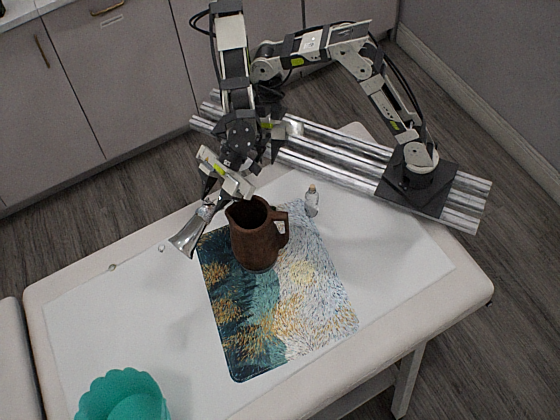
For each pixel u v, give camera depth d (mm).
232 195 1187
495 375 1879
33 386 1263
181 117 2561
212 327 1289
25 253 2376
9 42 1932
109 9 2010
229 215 1252
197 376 1223
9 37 1920
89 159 2454
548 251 2140
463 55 2504
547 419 1773
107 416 1183
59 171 2415
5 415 1207
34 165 2328
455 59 2571
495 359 1912
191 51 2353
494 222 2243
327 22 2635
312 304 1298
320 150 1546
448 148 2499
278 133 1309
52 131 2265
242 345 1254
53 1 1900
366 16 2739
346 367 1203
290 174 1544
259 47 1275
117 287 1379
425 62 2783
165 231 1468
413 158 1342
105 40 2122
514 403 1817
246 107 1176
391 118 1262
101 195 2531
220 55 1192
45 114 2198
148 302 1345
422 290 1295
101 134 2399
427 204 1394
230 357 1240
